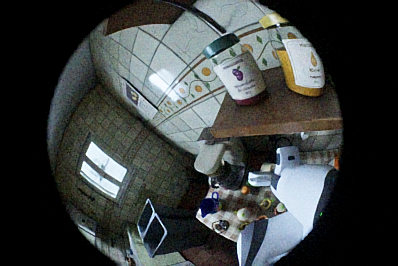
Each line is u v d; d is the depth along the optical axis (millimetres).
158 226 473
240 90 93
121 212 653
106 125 744
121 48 151
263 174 173
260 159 315
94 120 596
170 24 85
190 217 799
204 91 295
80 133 410
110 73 346
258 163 312
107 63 238
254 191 321
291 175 67
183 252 482
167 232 318
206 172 286
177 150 1490
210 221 345
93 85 466
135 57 215
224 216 326
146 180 1085
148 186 1089
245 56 56
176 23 82
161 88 368
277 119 63
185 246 365
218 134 136
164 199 1223
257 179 168
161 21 56
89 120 530
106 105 720
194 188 1461
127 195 829
